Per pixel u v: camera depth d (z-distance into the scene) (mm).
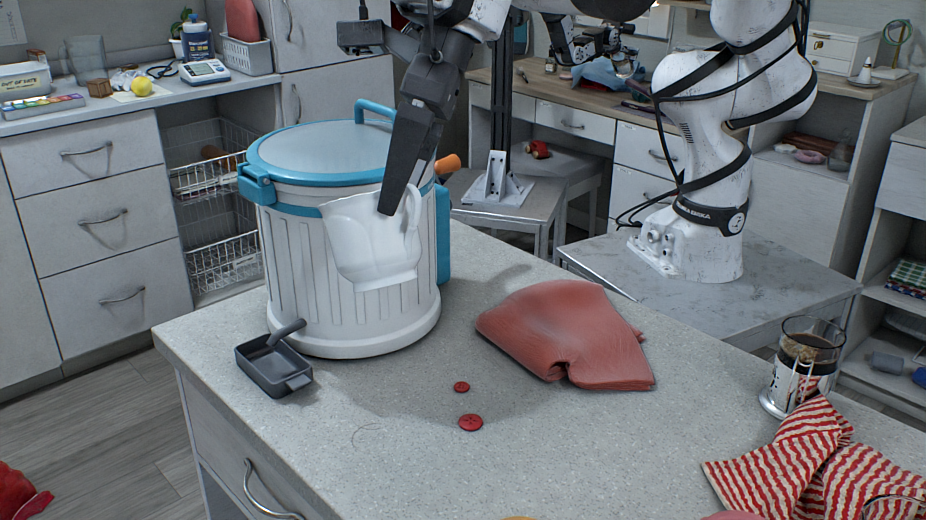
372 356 1057
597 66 2935
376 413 959
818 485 805
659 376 1027
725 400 981
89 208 2352
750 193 2503
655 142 2600
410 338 1080
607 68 2969
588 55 2545
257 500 1071
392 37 674
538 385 1010
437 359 1064
